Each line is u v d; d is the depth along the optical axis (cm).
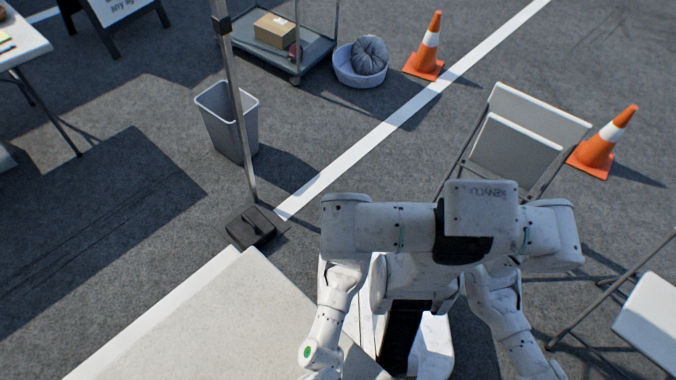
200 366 111.9
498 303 105.5
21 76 203.8
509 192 68.2
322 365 100.9
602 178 252.0
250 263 130.2
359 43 294.2
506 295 107.0
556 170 180.6
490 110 186.9
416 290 105.0
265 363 113.0
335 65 285.7
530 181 185.1
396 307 117.0
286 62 286.2
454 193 68.2
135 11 299.4
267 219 217.0
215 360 112.9
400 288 103.4
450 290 104.9
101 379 108.9
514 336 101.1
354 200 82.4
